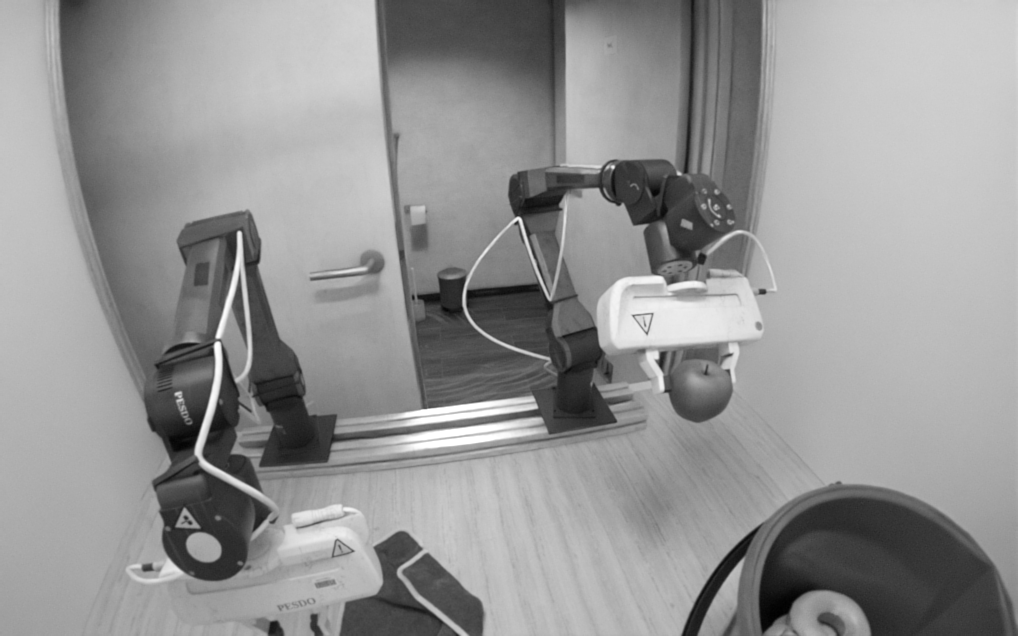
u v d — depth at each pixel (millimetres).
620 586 504
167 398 242
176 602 266
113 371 593
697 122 1121
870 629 296
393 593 483
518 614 479
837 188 532
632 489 655
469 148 2766
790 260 663
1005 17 185
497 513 628
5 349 346
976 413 329
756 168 685
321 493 661
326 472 694
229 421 267
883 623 282
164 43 601
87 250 525
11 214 355
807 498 302
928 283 399
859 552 311
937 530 244
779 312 708
